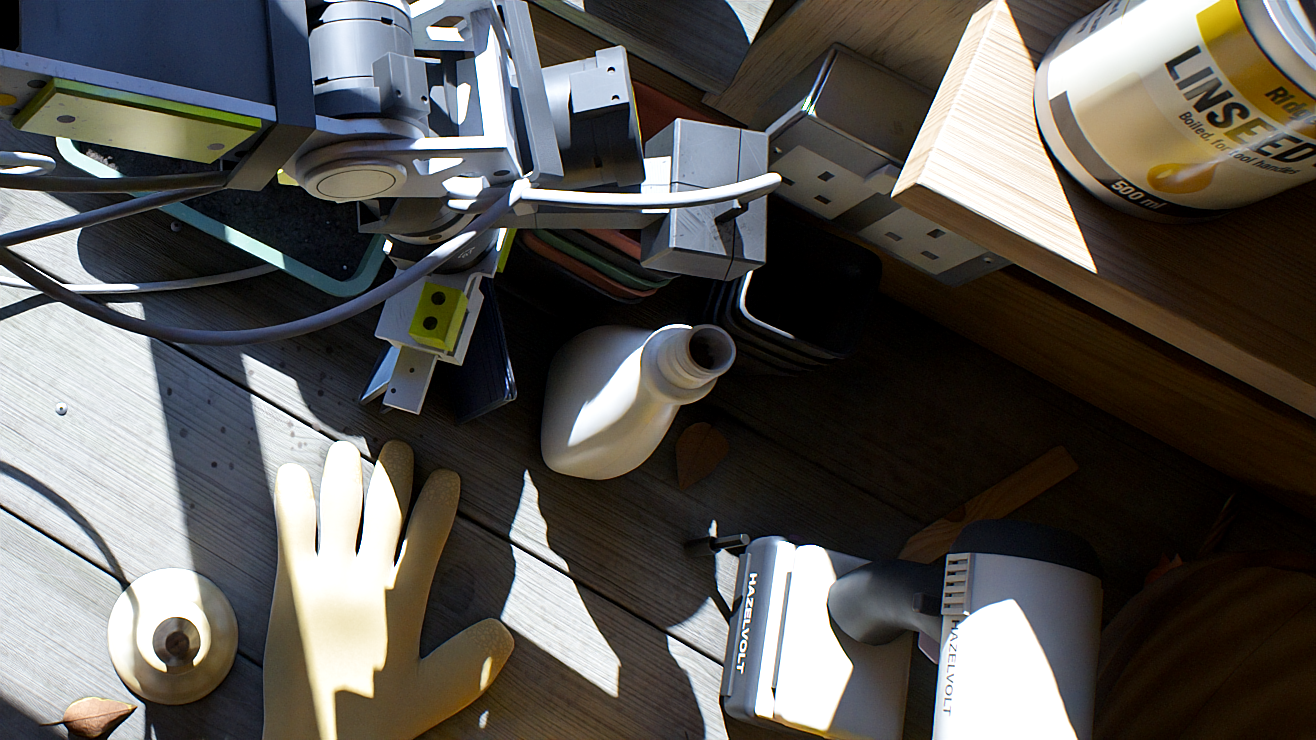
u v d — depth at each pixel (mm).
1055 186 459
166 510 756
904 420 779
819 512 762
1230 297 447
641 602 745
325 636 726
